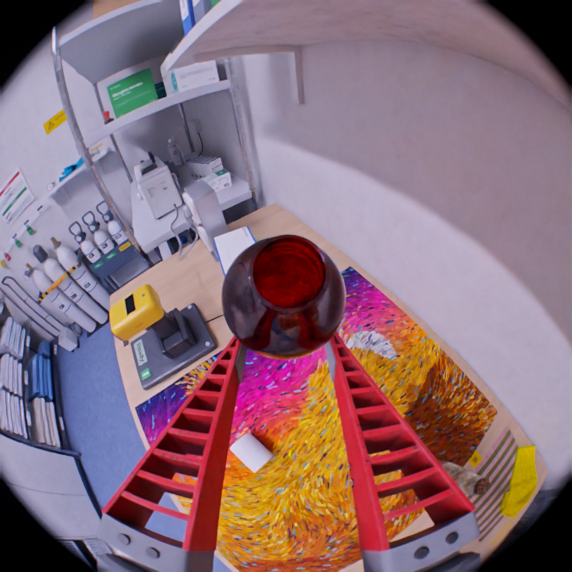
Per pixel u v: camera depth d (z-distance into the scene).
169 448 0.061
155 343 0.445
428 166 0.270
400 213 0.376
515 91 0.073
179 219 0.711
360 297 0.500
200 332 0.457
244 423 0.352
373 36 0.155
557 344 0.146
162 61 0.735
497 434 0.239
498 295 0.255
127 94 0.447
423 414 0.321
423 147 0.257
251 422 0.353
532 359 0.203
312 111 0.392
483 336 0.311
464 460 0.233
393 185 0.353
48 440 0.563
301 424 0.345
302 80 0.343
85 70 0.284
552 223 0.123
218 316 0.497
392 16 0.071
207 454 0.055
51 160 0.665
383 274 0.513
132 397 0.380
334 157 0.434
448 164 0.238
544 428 0.148
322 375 0.400
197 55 0.208
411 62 0.166
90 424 0.958
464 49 0.079
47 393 0.852
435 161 0.254
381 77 0.224
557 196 0.099
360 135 0.342
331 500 0.247
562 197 0.092
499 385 0.292
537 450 0.148
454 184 0.248
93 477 0.677
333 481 0.271
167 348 0.392
